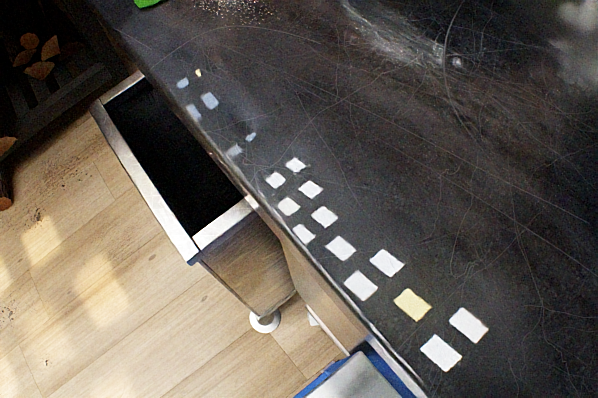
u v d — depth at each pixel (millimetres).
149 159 667
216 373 962
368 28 229
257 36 232
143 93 566
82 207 1191
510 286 160
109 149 1277
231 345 989
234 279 589
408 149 191
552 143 187
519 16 229
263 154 196
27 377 974
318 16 236
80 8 988
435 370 149
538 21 227
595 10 232
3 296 1083
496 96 202
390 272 167
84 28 1046
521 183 179
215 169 848
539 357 146
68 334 1023
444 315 158
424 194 181
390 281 166
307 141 197
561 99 199
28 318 1049
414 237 173
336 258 172
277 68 219
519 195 177
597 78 205
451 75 210
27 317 1051
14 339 1024
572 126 191
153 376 966
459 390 144
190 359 980
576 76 206
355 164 190
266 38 231
